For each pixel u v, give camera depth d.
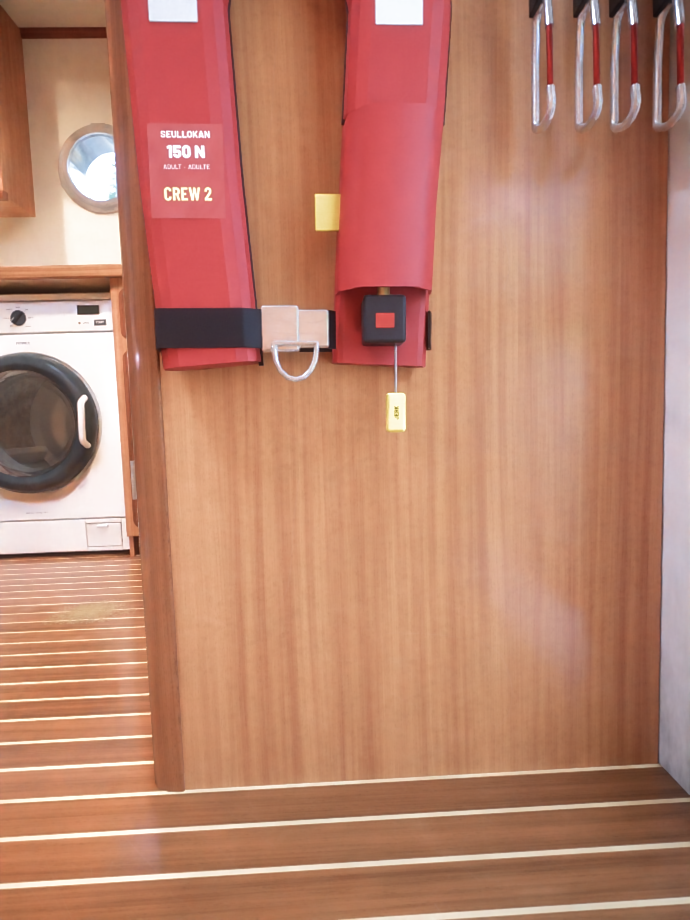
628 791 0.558
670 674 0.575
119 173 0.533
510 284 0.551
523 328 0.555
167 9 0.461
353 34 0.477
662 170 0.548
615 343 0.560
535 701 0.589
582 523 0.574
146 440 0.548
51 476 1.595
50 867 0.484
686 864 0.466
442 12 0.473
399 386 0.555
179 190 0.478
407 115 0.463
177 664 0.569
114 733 0.693
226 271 0.489
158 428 0.546
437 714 0.585
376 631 0.575
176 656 0.568
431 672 0.581
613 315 0.558
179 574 0.562
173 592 0.563
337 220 0.498
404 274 0.478
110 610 1.159
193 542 0.560
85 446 1.577
